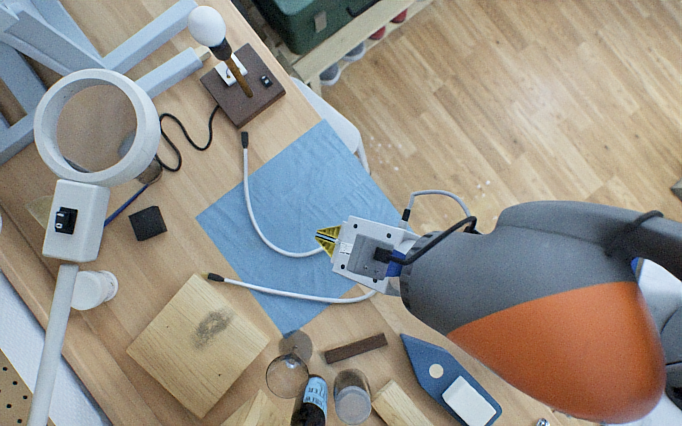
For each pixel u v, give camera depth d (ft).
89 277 2.058
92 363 2.051
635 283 0.840
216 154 2.272
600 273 0.809
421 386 2.095
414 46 5.256
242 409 2.093
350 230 1.481
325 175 2.261
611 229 0.832
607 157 5.173
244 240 2.243
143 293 2.232
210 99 2.289
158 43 2.270
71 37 2.236
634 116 5.200
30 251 2.206
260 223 2.248
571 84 5.224
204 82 2.221
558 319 0.793
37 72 2.300
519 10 5.278
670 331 2.162
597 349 0.755
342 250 1.483
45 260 2.243
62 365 2.019
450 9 5.281
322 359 2.211
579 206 0.879
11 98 2.292
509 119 5.202
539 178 5.161
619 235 0.830
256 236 2.244
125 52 2.204
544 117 5.202
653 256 0.826
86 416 1.940
